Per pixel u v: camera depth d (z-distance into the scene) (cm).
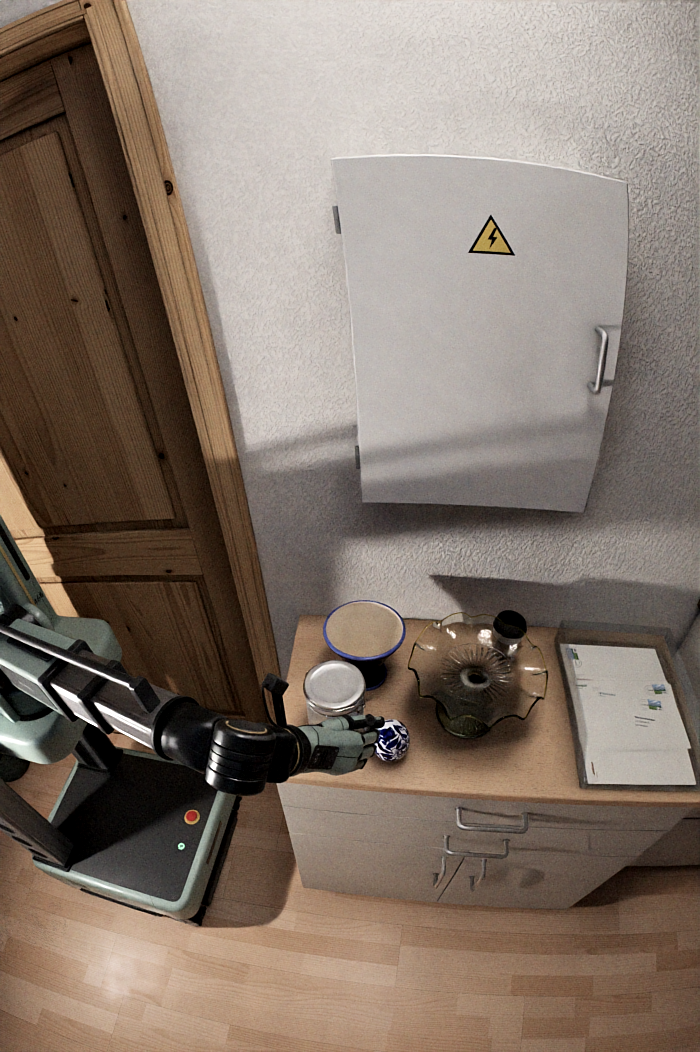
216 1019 132.6
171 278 63.3
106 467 108.3
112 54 35.0
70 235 68.8
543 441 61.0
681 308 44.9
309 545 99.4
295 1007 131.1
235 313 67.2
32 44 32.6
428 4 21.3
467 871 111.8
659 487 67.8
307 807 100.2
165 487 109.8
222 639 147.4
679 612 84.8
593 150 32.8
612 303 43.2
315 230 55.0
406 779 84.1
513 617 88.6
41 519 124.9
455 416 62.4
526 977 121.0
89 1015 138.1
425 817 92.8
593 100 25.6
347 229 47.0
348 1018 126.1
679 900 119.2
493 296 48.4
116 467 107.8
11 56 34.5
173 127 45.6
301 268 59.8
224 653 152.2
